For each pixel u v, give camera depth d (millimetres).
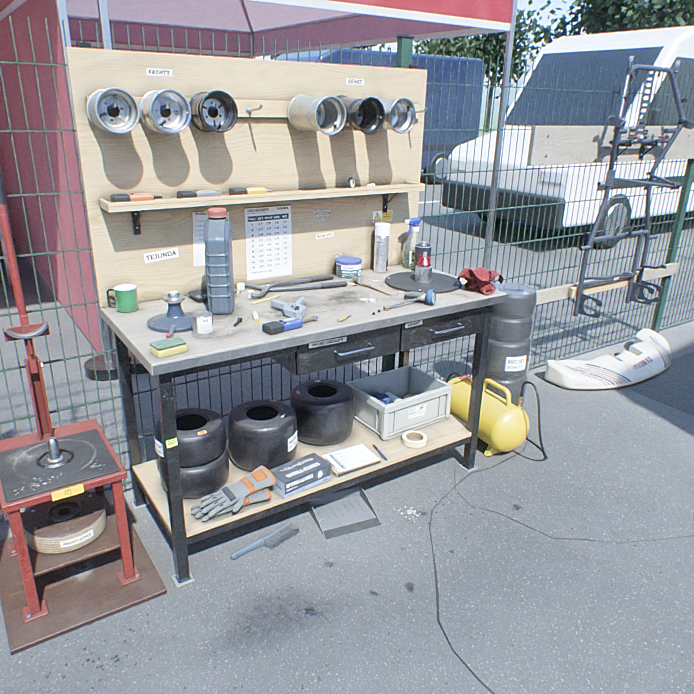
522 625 2019
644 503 2662
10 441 2148
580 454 3027
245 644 1923
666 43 7031
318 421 2596
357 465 2493
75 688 1766
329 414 2589
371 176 2720
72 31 6934
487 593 2148
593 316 3718
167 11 7074
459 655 1903
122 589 2102
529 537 2434
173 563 2251
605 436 3200
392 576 2215
